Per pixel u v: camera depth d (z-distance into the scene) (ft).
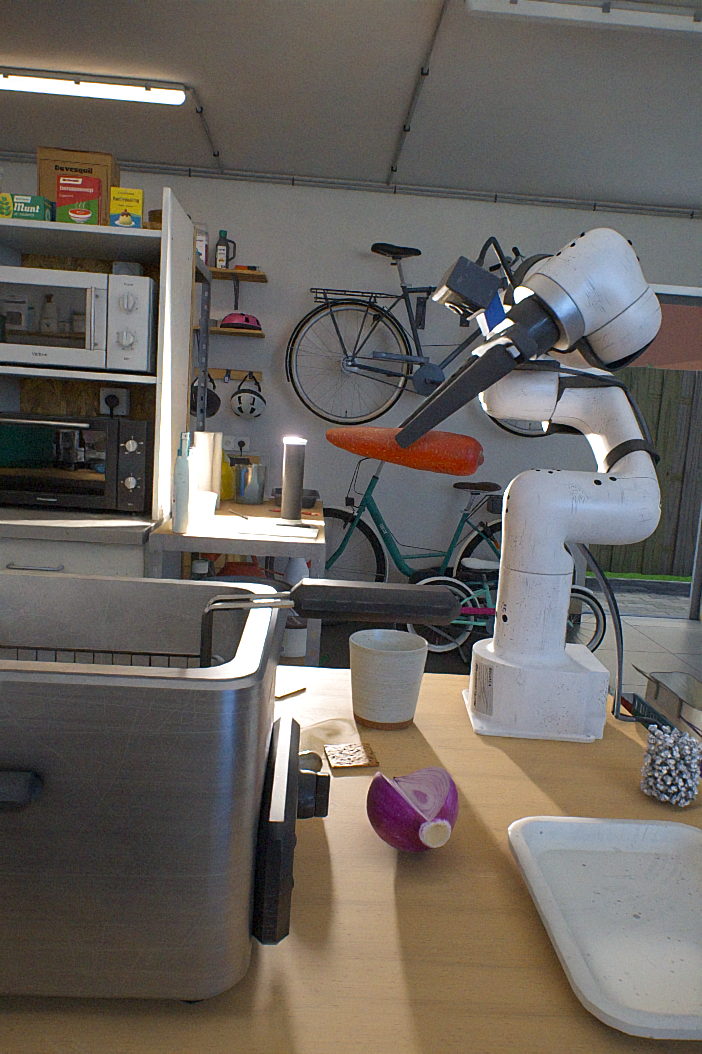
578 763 2.565
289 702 2.933
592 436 3.167
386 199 15.232
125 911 1.330
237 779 1.325
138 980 1.348
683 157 12.692
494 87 10.546
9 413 7.242
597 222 15.487
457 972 1.550
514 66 9.893
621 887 1.861
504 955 1.609
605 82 10.171
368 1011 1.432
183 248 7.728
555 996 1.502
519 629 2.791
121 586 1.963
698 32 8.344
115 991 1.349
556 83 10.297
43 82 11.008
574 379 3.153
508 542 2.810
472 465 2.405
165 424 7.342
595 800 2.314
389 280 15.440
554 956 1.616
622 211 15.414
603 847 2.028
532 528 2.732
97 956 1.338
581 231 15.495
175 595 1.973
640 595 20.041
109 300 7.053
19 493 7.299
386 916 1.709
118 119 12.692
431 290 14.371
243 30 9.429
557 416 3.230
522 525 2.749
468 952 1.610
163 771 1.300
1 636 1.964
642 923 1.729
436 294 2.508
